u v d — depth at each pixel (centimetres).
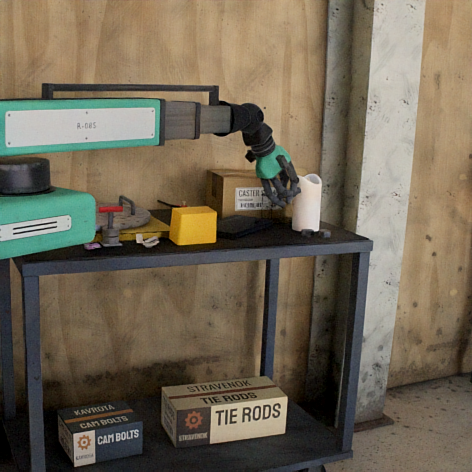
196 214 176.4
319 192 196.3
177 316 239.8
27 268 156.3
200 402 204.8
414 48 224.6
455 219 279.0
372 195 230.6
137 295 232.8
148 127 144.1
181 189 231.8
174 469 190.3
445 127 268.7
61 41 208.3
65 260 159.9
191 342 243.7
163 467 191.1
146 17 216.7
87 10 209.4
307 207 195.6
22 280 158.4
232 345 250.1
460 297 288.1
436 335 286.8
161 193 229.4
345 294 255.8
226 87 231.1
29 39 204.6
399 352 280.7
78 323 226.9
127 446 195.4
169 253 169.7
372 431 246.8
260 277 249.2
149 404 229.2
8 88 205.0
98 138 135.0
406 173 234.0
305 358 263.2
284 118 241.2
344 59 244.3
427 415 259.2
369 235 233.6
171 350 241.3
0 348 209.9
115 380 235.5
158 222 192.6
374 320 242.5
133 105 140.4
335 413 246.6
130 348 235.4
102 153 219.6
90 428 190.6
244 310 249.2
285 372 260.9
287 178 185.9
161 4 217.7
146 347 237.6
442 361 291.1
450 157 272.3
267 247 178.9
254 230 192.7
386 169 230.5
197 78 226.8
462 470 219.7
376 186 230.4
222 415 204.4
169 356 241.5
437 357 289.5
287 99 240.3
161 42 220.0
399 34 221.3
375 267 237.5
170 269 235.6
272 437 209.8
